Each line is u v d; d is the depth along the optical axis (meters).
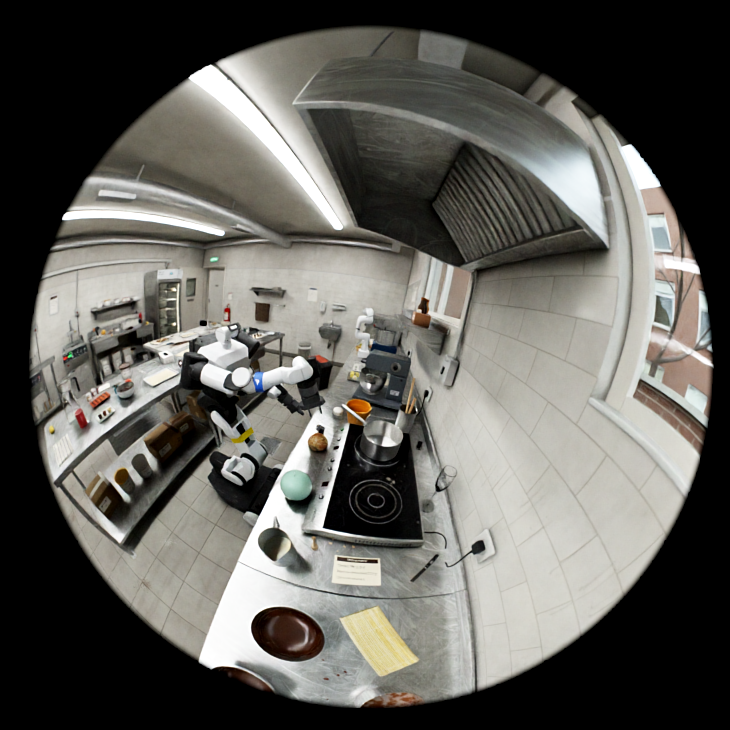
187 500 0.877
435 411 1.073
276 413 2.372
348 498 0.579
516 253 0.413
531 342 0.410
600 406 0.174
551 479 0.243
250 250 3.537
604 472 0.125
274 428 2.099
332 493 0.586
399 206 0.737
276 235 2.835
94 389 0.384
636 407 0.116
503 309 0.560
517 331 0.477
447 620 0.192
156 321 2.253
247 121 0.328
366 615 0.227
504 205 0.332
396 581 0.348
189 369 0.574
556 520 0.179
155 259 2.032
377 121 0.251
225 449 1.563
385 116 0.226
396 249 3.196
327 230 3.051
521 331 0.457
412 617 0.221
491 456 0.483
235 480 1.051
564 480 0.209
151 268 2.036
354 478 0.670
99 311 0.959
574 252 0.230
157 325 2.286
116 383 0.626
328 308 3.938
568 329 0.279
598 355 0.194
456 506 0.564
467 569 0.331
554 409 0.297
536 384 0.372
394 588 0.323
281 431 2.086
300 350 3.987
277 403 2.584
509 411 0.460
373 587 0.324
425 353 1.556
